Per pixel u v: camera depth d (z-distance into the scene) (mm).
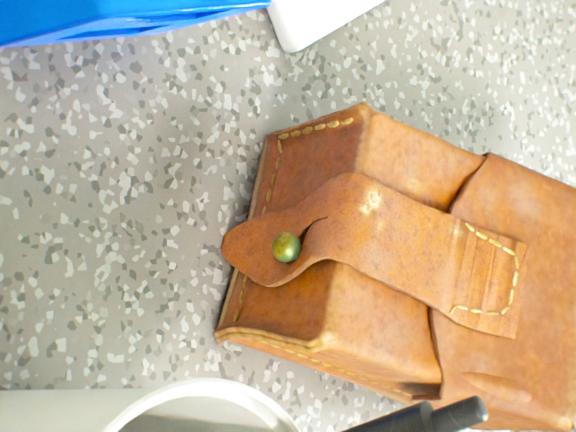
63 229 342
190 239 370
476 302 373
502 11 470
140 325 357
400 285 354
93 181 349
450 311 366
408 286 356
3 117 332
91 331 347
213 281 375
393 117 429
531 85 480
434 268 363
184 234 369
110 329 351
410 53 436
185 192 370
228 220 380
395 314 359
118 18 297
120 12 296
